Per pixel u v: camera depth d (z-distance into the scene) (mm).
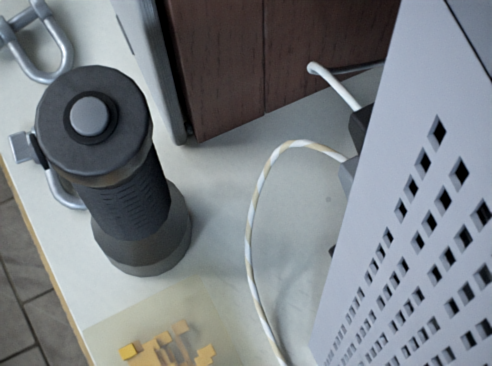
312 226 561
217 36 453
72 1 596
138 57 542
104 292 554
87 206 456
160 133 575
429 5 145
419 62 161
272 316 549
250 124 576
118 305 552
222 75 496
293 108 577
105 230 491
